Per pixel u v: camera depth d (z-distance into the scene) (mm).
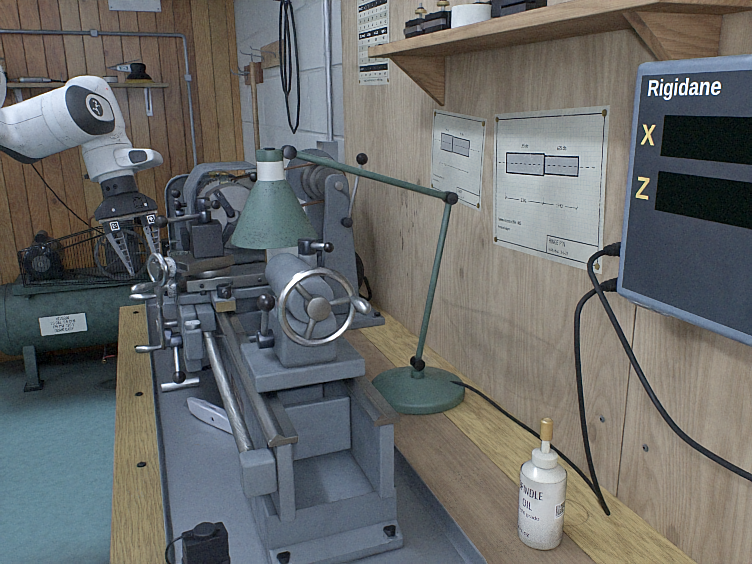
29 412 2869
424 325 1157
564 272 926
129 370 1310
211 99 3473
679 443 754
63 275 3189
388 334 1493
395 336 1480
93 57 3227
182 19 3325
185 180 1633
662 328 759
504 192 1052
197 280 1108
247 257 1418
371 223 1680
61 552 1971
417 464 960
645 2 561
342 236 1525
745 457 669
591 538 794
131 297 1130
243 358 842
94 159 1145
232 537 799
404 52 1091
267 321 778
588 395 904
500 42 919
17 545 2005
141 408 1146
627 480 846
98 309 3137
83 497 2245
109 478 2357
